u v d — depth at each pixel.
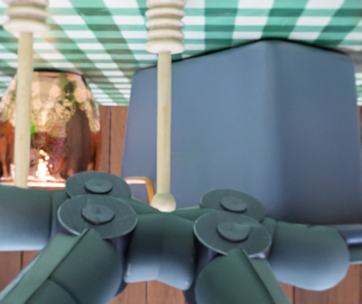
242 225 0.144
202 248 0.136
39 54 0.467
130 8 0.340
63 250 0.128
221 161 0.417
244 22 0.364
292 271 0.147
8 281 1.729
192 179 0.435
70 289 0.117
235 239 0.138
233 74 0.415
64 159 0.516
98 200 0.144
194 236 0.139
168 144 0.319
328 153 0.411
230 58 0.418
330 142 0.413
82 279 0.121
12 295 0.116
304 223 0.386
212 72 0.433
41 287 0.114
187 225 0.141
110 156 1.826
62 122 0.515
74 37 0.410
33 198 0.144
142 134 0.494
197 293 0.135
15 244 0.144
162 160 0.318
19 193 0.144
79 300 0.118
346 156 0.420
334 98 0.420
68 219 0.136
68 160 0.517
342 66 0.427
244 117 0.402
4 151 0.520
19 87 0.283
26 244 0.145
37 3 0.282
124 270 0.140
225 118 0.419
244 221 0.146
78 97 0.531
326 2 0.322
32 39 0.285
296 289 1.980
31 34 0.285
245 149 0.397
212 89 0.432
